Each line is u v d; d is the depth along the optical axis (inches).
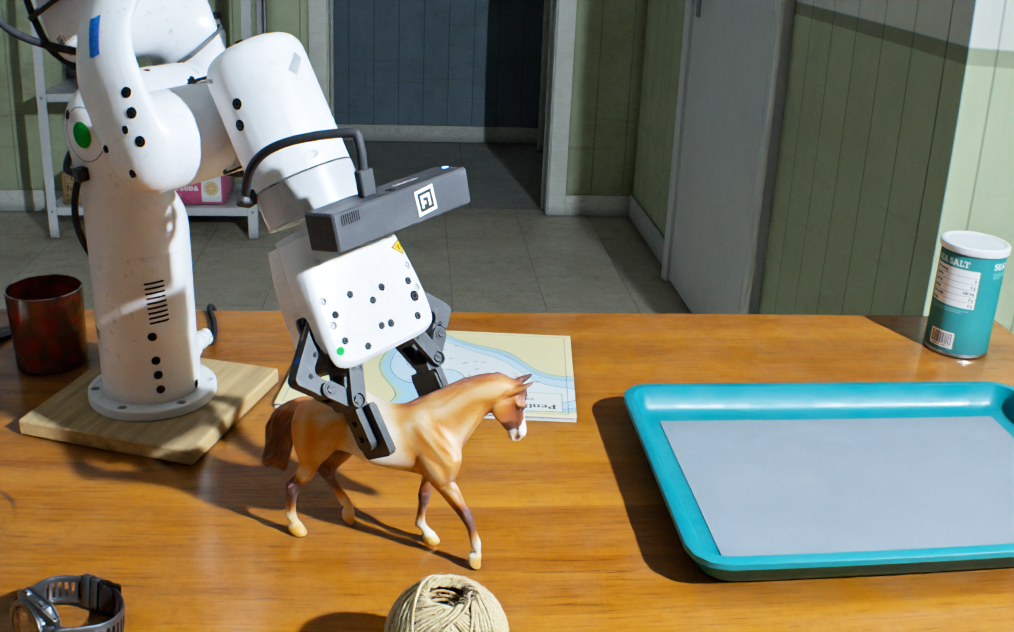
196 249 149.91
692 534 31.00
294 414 30.55
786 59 101.33
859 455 38.11
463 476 35.99
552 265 149.62
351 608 28.80
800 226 97.51
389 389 41.75
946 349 47.87
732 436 39.21
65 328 41.51
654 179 158.36
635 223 169.81
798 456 37.89
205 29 37.31
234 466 35.82
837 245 88.70
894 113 77.50
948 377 45.62
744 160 111.51
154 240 35.66
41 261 142.36
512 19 217.52
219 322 48.07
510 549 31.95
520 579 30.50
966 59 66.54
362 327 28.74
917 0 73.25
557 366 44.58
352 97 220.49
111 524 31.95
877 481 36.32
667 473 34.41
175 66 36.53
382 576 30.31
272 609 28.54
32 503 32.73
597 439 38.97
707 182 125.93
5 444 36.22
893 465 37.45
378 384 42.14
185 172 29.21
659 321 50.60
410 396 41.24
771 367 45.92
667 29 149.88
